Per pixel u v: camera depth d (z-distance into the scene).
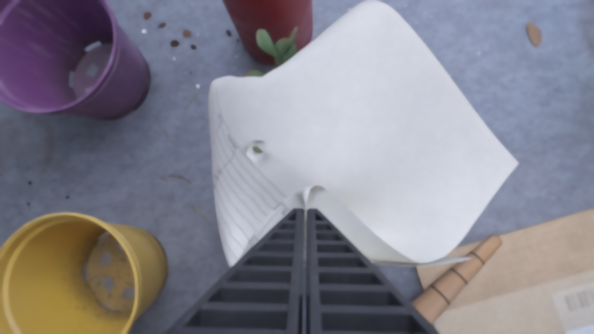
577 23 0.405
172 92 0.424
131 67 0.366
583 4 0.406
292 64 0.211
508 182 0.395
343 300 0.115
